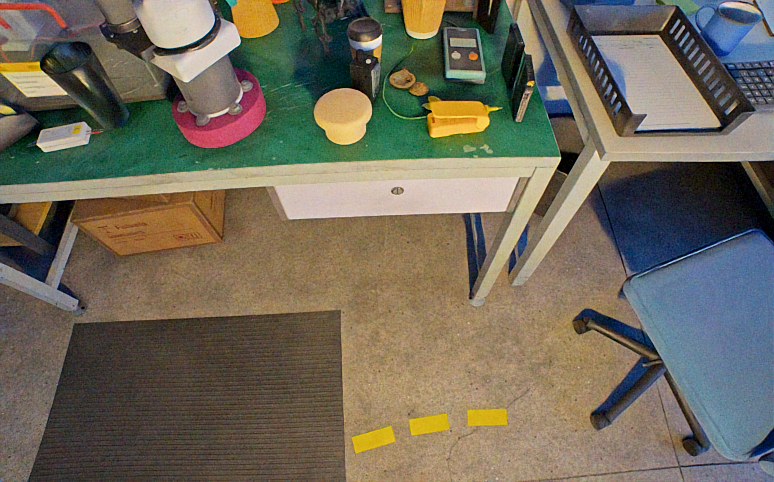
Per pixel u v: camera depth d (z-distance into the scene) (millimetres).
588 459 1127
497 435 1169
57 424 1183
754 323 843
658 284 887
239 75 728
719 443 746
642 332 1305
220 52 591
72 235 1332
